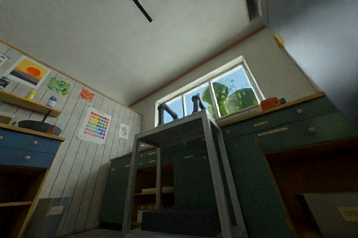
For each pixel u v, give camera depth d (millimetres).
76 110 1989
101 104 2370
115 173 1835
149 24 2025
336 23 168
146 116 3069
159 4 1819
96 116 2216
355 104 189
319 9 184
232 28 2140
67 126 1823
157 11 1887
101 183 1936
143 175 1773
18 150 1031
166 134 1193
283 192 1211
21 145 1053
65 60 2470
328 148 895
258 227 804
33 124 1218
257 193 871
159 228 782
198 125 1068
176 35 2188
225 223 574
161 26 2058
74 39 2156
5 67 1513
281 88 1587
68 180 1639
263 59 1883
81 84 2188
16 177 1309
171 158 1409
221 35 2227
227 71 2359
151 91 3337
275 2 289
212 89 2398
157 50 2397
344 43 168
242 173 967
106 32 2090
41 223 1184
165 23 2025
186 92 2786
